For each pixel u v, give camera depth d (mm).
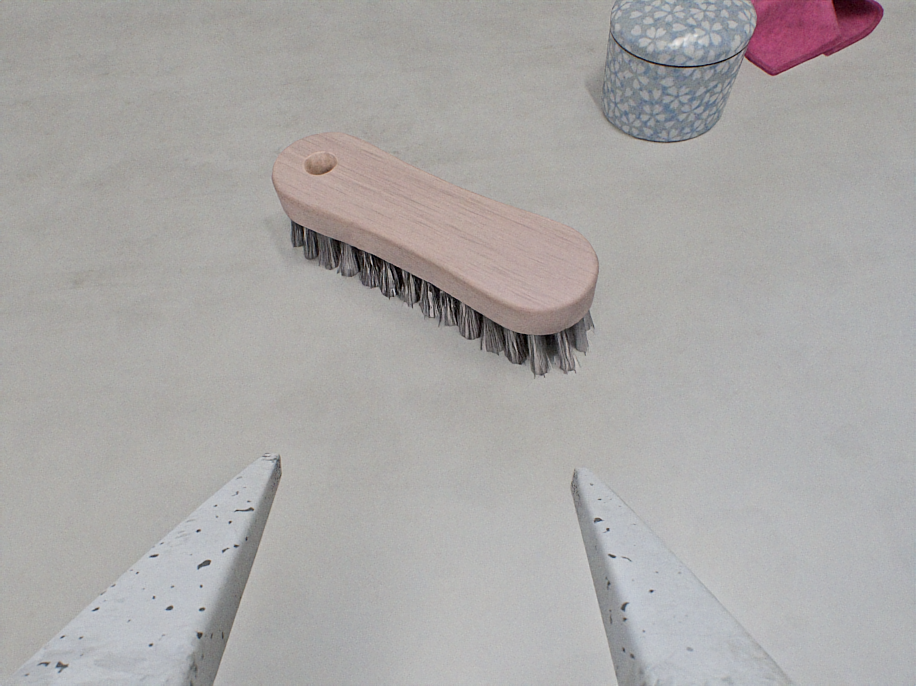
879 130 428
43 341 372
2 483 324
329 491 311
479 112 464
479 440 322
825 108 443
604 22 516
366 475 315
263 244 404
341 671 268
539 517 298
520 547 291
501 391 336
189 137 467
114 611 131
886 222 384
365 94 483
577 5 532
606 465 310
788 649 263
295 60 512
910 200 392
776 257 374
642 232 391
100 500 316
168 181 442
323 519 304
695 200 403
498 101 469
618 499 181
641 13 389
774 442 312
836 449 308
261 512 171
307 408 338
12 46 545
